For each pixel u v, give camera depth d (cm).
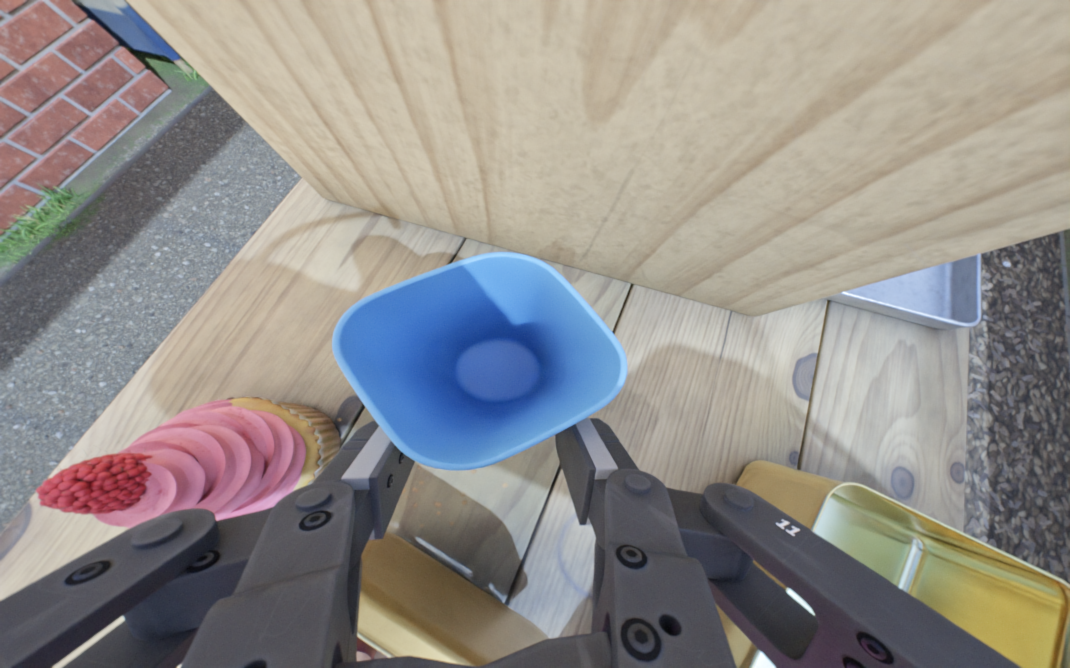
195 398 16.3
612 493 6.5
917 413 20.4
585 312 9.2
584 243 17.0
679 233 14.0
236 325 17.5
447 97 10.1
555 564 16.1
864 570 5.1
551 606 15.6
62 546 14.2
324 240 19.3
